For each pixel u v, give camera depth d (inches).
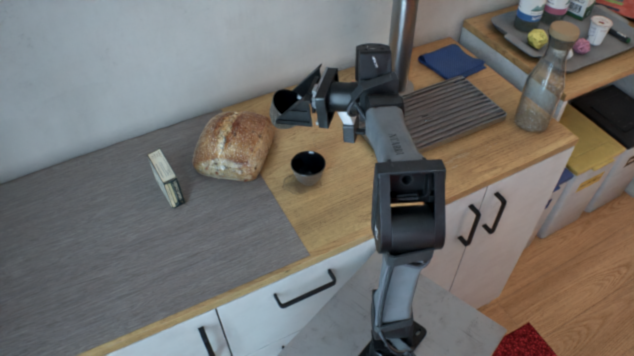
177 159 48.36
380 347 34.43
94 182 46.43
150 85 47.69
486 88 55.57
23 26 38.30
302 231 42.41
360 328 38.62
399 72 52.55
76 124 46.55
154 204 44.52
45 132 45.47
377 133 29.16
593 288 77.78
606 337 72.02
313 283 43.38
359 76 34.06
